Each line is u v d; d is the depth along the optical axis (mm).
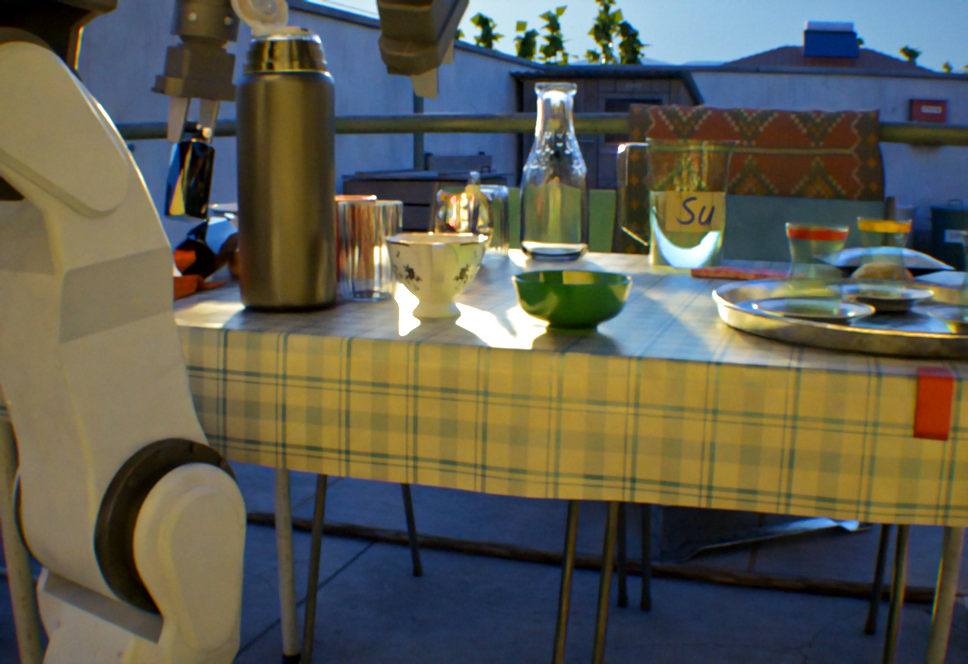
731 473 779
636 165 1978
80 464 749
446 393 847
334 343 875
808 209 1818
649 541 1960
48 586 869
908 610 1981
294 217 974
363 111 5444
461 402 843
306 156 969
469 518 2553
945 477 726
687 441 788
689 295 1125
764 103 8196
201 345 918
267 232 976
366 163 5529
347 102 5258
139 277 745
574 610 2038
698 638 1904
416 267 947
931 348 784
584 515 2572
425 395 853
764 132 1884
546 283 863
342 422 879
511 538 2421
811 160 1859
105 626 811
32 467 790
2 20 747
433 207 2060
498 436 834
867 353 806
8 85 613
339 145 5212
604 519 2543
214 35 1262
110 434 757
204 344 917
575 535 1622
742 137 1900
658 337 877
